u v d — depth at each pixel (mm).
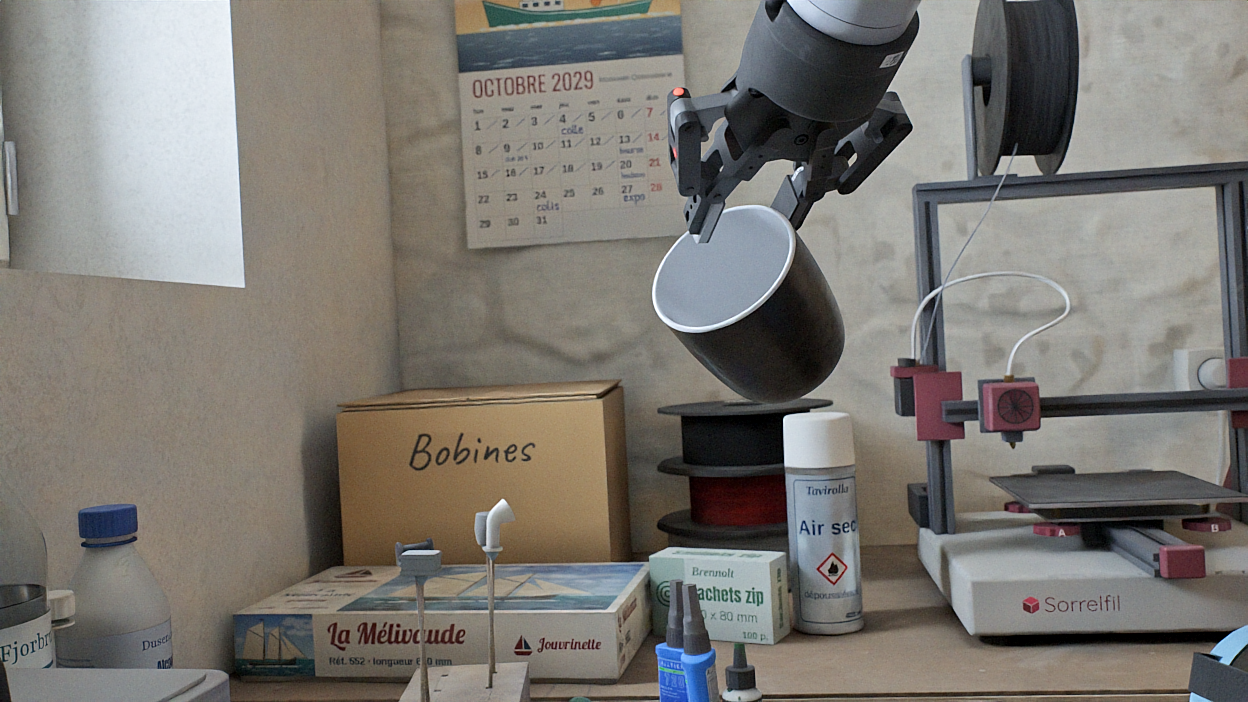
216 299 1042
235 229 1103
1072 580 972
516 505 1184
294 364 1206
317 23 1322
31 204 1130
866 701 881
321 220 1302
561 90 1514
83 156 1123
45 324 792
